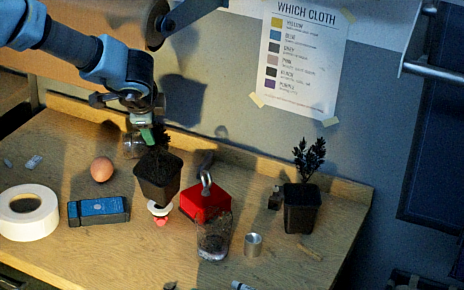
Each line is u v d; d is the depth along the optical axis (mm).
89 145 1906
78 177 1776
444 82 1221
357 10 1534
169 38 1792
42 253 1521
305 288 1477
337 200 1752
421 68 1225
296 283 1489
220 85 1795
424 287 1823
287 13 1611
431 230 1727
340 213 1707
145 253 1546
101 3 1439
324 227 1658
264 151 1836
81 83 1554
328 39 1598
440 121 1384
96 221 1612
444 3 1285
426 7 1298
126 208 1636
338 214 1703
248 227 1644
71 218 1590
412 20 1488
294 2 1589
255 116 1794
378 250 1830
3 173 1770
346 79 1630
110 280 1465
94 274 1477
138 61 1126
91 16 1451
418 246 1768
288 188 1630
